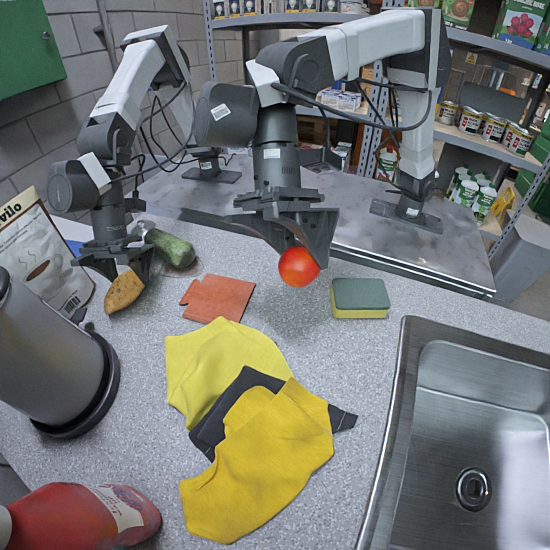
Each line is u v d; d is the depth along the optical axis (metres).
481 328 0.400
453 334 0.392
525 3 0.520
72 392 0.253
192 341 0.386
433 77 0.282
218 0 0.837
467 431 0.421
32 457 0.239
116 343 0.379
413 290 0.461
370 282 0.432
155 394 0.328
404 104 0.369
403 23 0.224
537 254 1.173
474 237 0.574
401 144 0.453
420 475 0.376
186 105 0.492
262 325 0.412
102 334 0.389
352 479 0.259
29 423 0.270
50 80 0.675
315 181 0.732
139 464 0.261
